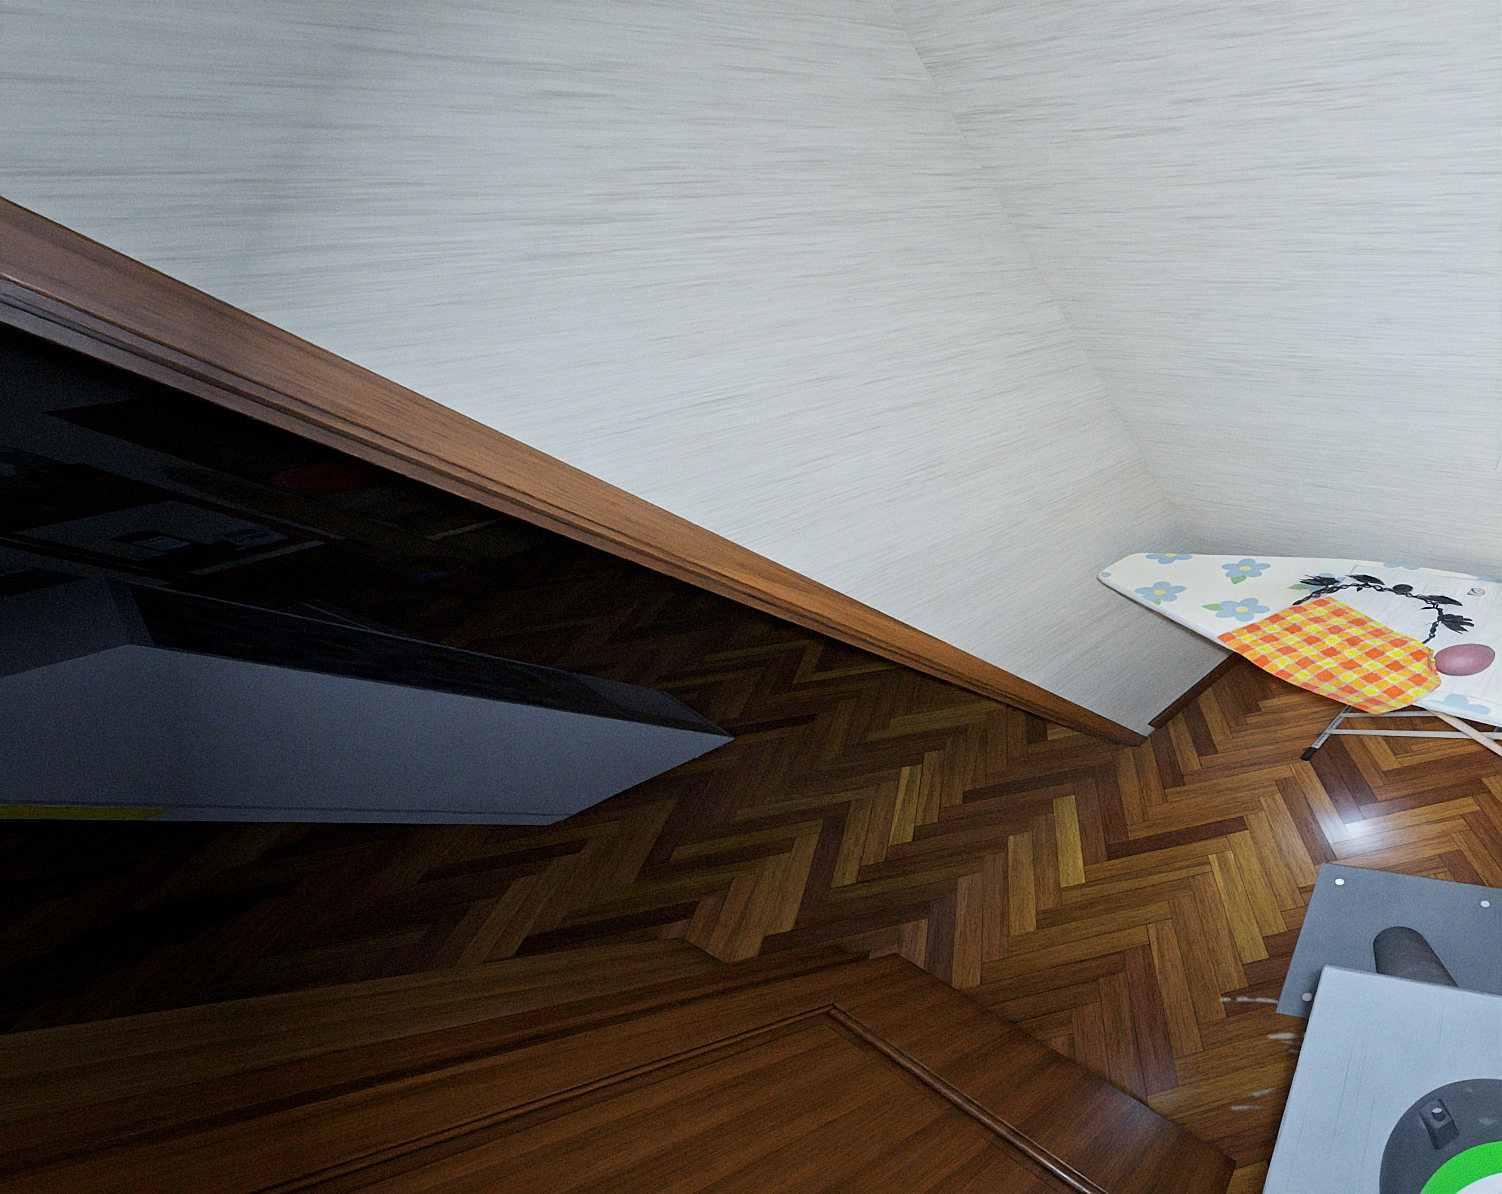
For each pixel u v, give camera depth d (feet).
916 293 1.567
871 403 1.632
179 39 0.739
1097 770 4.402
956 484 1.993
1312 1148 1.089
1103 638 3.308
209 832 4.237
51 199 0.732
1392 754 4.424
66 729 2.421
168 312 0.809
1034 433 2.132
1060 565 2.659
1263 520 2.922
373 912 3.701
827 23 1.168
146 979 3.419
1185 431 2.386
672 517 1.391
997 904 3.598
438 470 1.116
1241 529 3.096
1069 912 3.542
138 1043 1.860
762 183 1.221
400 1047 1.835
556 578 7.014
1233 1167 2.548
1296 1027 3.019
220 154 0.795
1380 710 1.971
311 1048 2.032
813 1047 2.354
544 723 3.672
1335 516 2.667
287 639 3.048
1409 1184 0.962
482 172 0.958
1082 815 4.089
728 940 3.480
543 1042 2.034
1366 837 3.875
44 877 3.988
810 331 1.428
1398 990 1.295
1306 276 1.534
